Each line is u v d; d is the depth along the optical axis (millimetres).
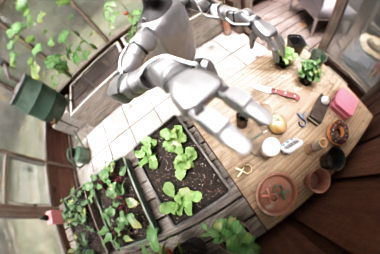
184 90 228
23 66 6838
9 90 1251
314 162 423
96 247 508
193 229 477
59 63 1192
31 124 4921
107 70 1712
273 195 434
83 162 1693
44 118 1508
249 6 1293
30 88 1231
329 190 357
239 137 186
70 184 1588
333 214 242
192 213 469
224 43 1754
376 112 399
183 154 512
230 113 591
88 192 640
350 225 162
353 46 766
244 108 210
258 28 425
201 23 1597
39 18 791
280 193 418
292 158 457
